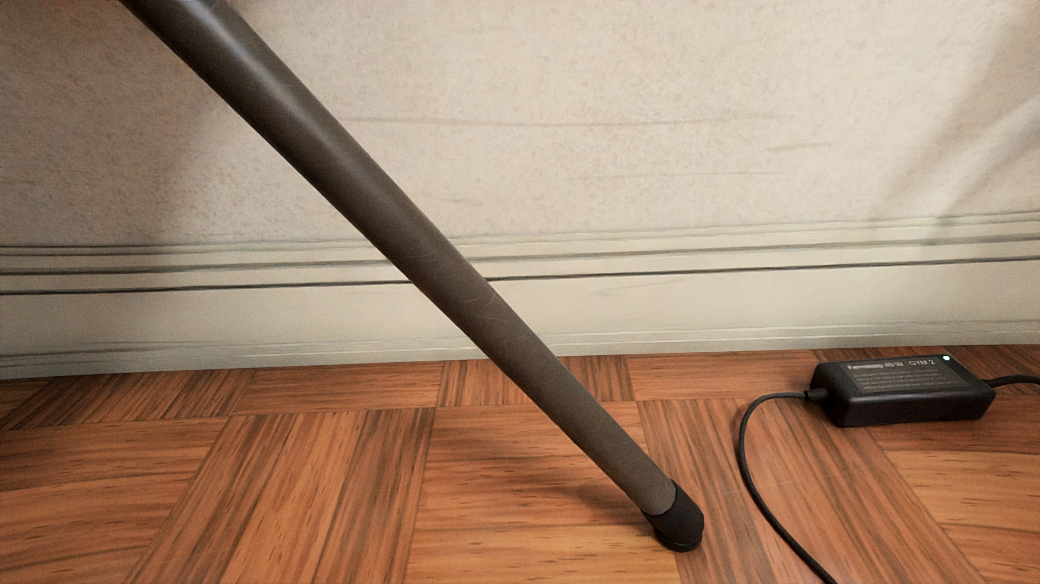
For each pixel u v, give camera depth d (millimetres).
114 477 378
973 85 357
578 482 358
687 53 341
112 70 346
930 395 377
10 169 381
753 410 390
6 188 388
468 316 228
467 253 411
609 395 422
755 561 312
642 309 441
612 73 347
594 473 363
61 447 402
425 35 333
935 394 377
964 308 445
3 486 380
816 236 407
